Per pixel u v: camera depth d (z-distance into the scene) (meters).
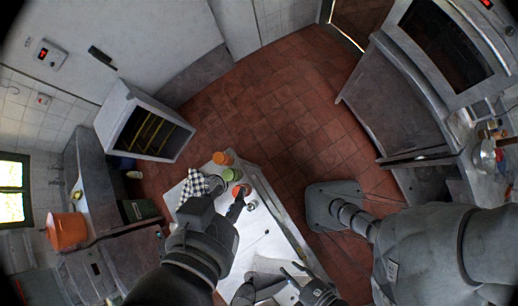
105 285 0.570
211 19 0.995
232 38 1.361
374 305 1.043
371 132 1.198
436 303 0.128
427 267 0.172
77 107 0.830
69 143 0.934
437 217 0.218
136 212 1.300
